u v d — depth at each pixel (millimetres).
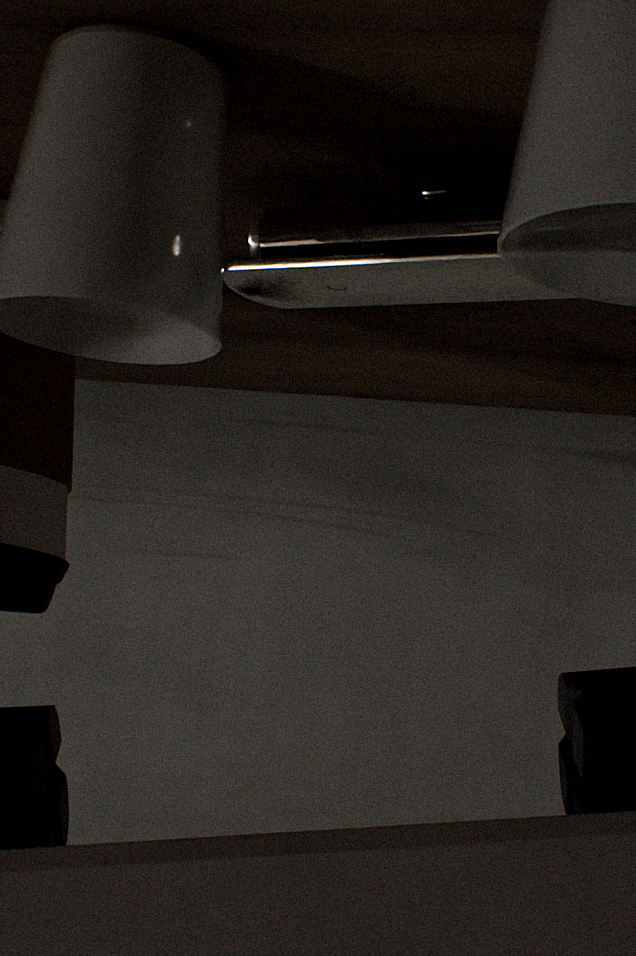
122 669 615
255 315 508
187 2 299
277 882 126
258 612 608
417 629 595
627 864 126
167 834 598
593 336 487
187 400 631
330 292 392
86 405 639
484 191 376
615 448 594
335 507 611
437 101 330
